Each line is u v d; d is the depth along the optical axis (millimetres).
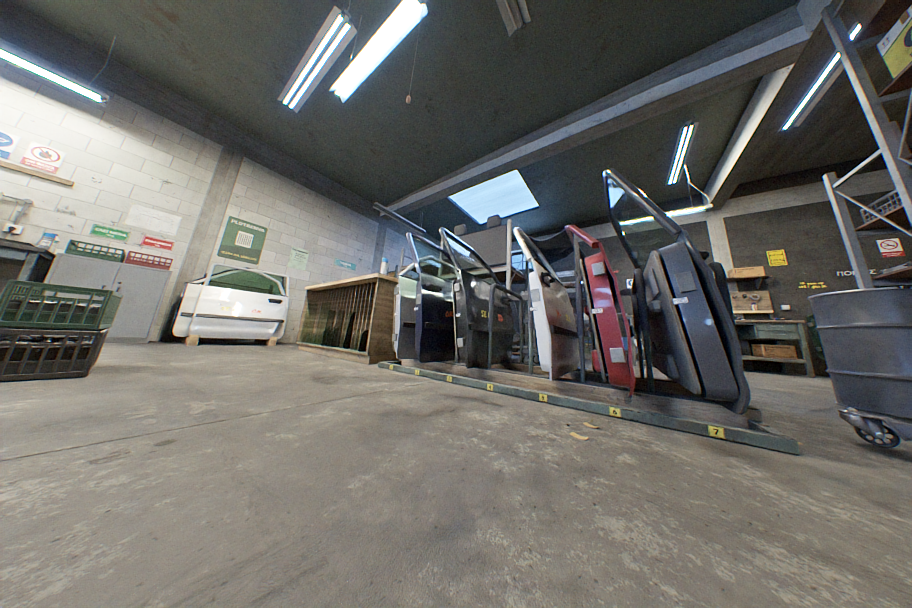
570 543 340
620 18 2314
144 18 2385
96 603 228
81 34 2511
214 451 523
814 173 4042
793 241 4034
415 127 3639
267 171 3998
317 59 2338
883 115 1504
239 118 3544
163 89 3071
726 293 997
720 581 292
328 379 1343
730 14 2236
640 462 590
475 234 3630
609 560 315
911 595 278
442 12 2323
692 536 362
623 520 390
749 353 4074
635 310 1668
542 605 256
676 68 2635
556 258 2258
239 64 2817
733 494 475
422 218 6412
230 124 3628
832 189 1974
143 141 2910
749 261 4306
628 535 359
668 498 453
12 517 315
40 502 345
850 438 837
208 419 691
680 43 2485
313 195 4607
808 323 3641
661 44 2504
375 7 2297
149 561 274
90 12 2329
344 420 754
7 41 2216
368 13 2343
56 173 2412
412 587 268
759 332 3568
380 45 1815
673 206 5173
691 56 2569
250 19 2398
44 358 974
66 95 2478
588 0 2199
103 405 740
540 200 5426
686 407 977
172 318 3024
